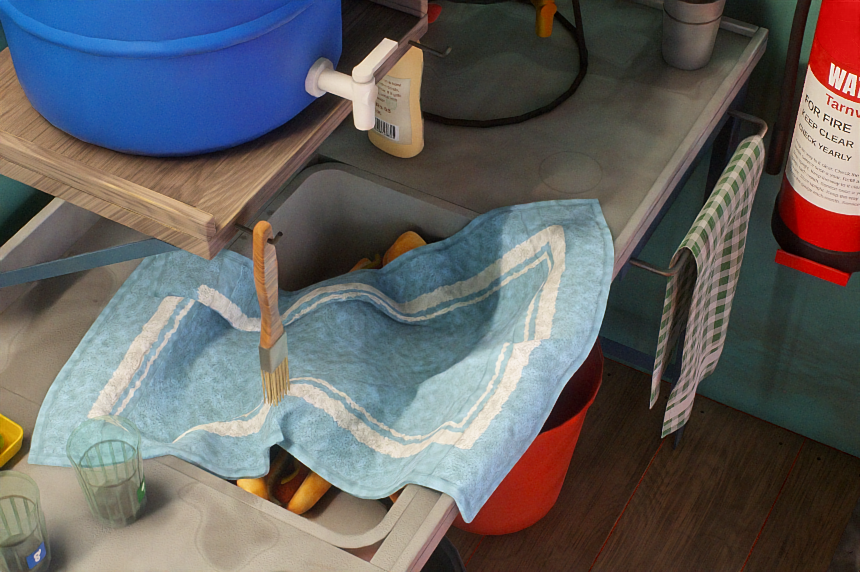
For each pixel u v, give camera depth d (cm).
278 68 114.7
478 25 174.9
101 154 119.0
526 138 160.5
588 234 148.1
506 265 150.6
